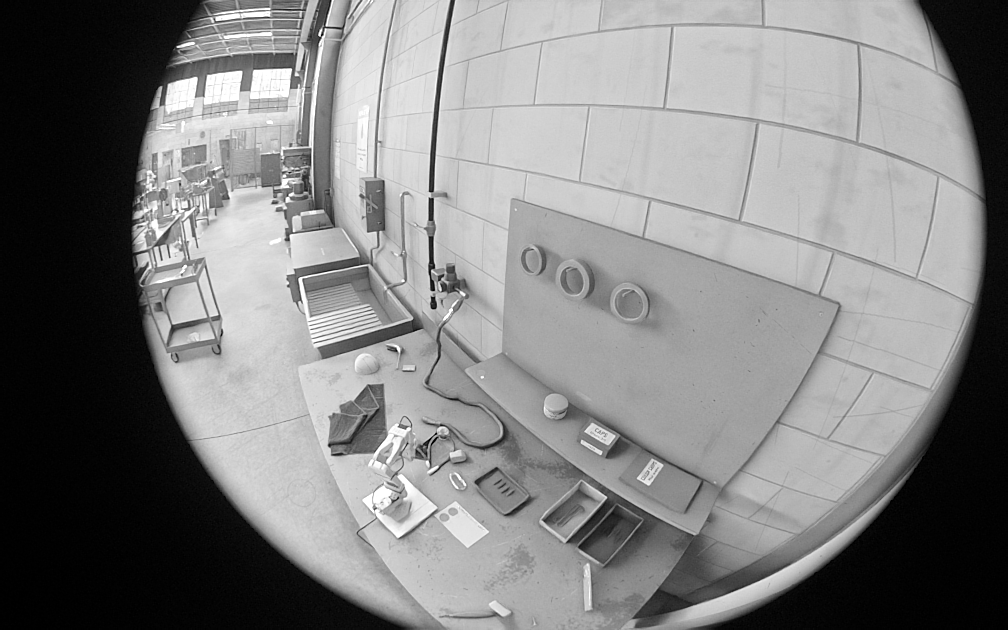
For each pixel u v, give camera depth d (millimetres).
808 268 453
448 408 1064
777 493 468
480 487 747
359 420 863
